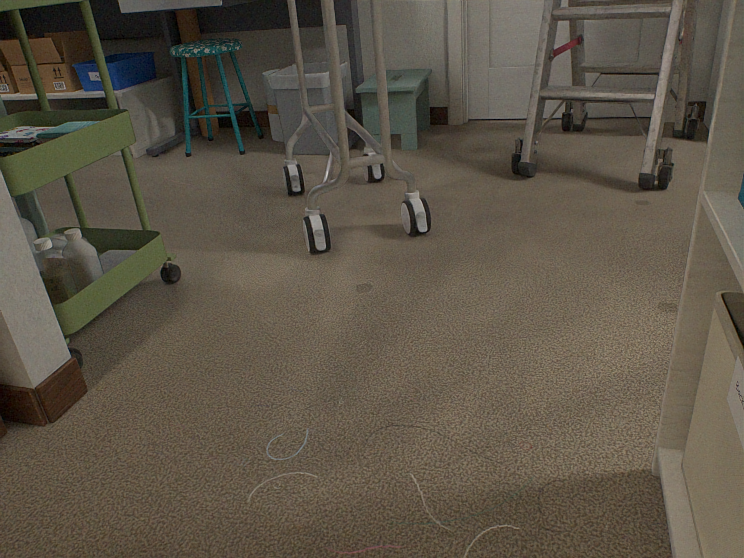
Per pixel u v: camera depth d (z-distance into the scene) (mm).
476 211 1932
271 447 1061
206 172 2556
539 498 916
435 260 1650
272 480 993
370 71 2912
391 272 1609
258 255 1774
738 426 624
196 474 1019
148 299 1589
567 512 889
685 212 1791
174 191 2367
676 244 1614
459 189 2121
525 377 1173
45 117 1503
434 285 1527
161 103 3006
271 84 2533
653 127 1891
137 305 1564
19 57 2804
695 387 845
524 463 980
